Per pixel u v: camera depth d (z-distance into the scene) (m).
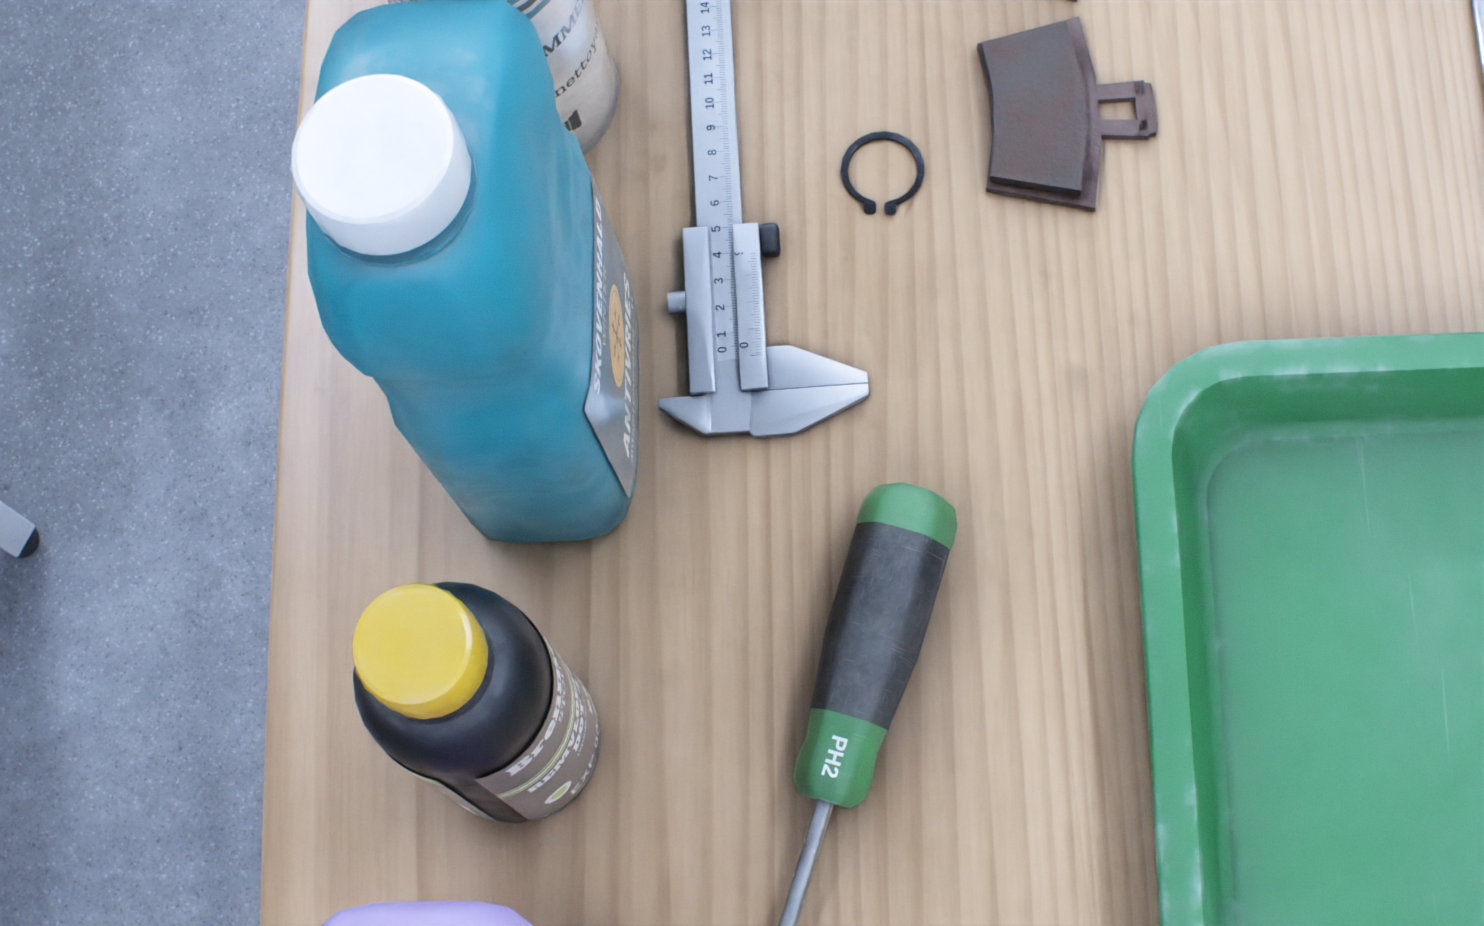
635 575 0.722
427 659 0.563
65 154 1.741
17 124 1.754
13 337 1.696
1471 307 0.726
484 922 0.504
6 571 1.637
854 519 0.722
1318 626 0.695
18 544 1.608
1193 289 0.736
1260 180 0.746
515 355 0.560
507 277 0.535
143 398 1.670
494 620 0.593
